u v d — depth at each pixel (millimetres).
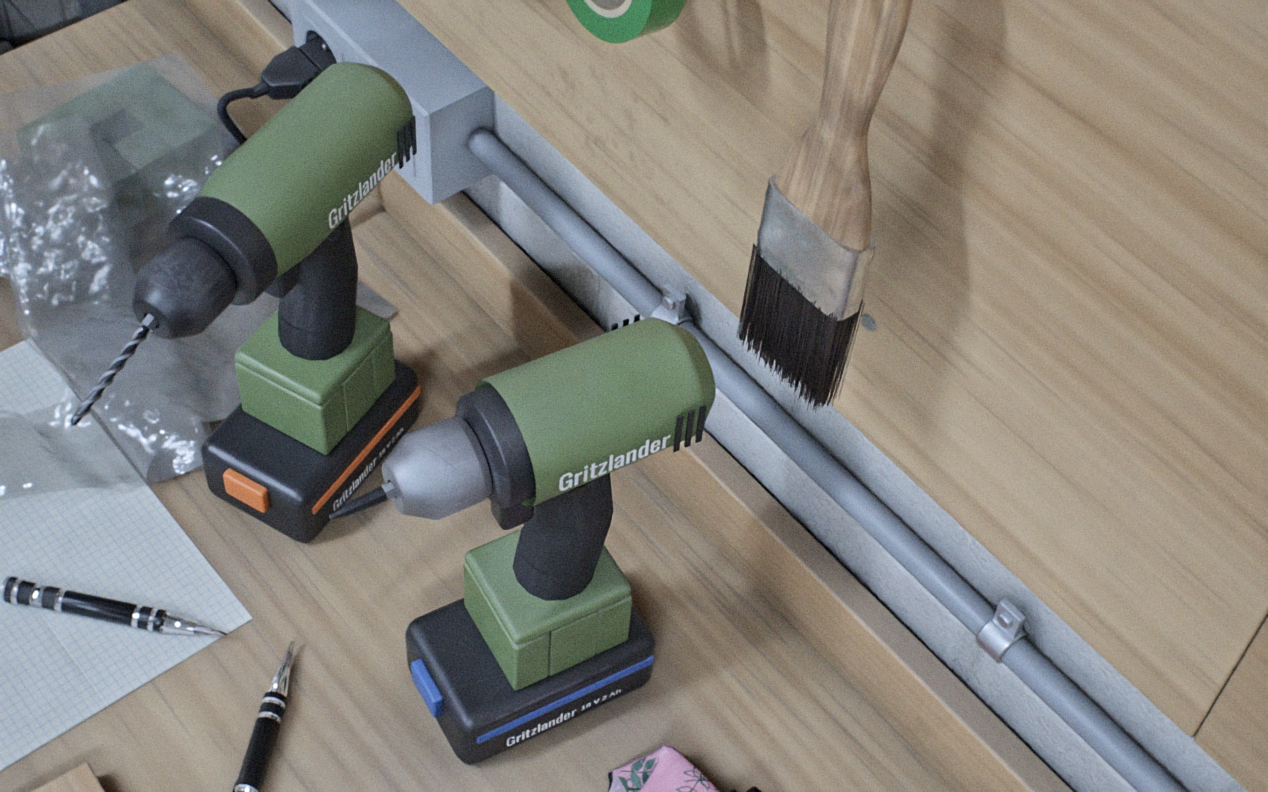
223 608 1046
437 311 1191
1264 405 652
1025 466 781
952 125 712
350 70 959
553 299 1124
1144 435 711
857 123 678
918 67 712
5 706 1000
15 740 989
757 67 795
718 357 1002
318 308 1010
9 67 1304
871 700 1030
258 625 1042
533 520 928
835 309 735
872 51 650
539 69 946
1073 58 645
